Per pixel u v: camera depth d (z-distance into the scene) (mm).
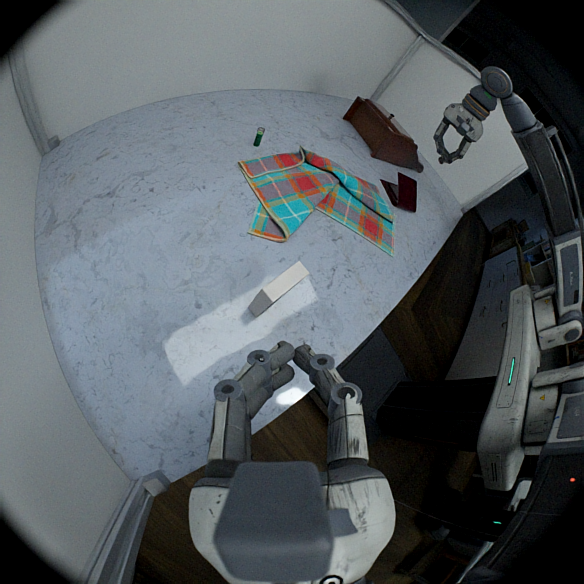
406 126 822
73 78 143
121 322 245
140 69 260
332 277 383
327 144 531
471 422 411
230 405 104
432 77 523
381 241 458
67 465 86
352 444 88
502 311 1297
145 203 307
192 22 201
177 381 251
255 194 385
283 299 339
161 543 441
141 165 324
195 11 170
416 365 1353
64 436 113
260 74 490
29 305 156
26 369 107
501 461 159
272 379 153
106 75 208
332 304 366
